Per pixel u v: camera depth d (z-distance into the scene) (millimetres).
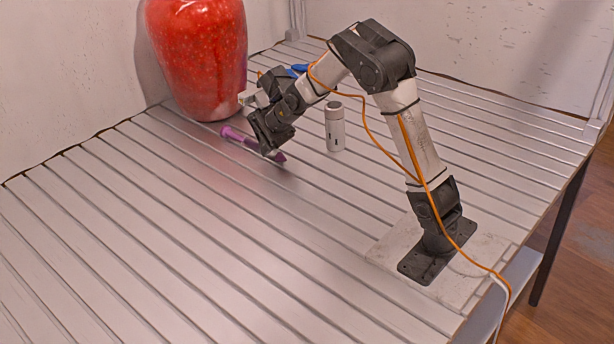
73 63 1302
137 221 1121
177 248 1047
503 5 1320
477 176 1167
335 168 1226
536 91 1375
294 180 1199
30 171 1299
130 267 1021
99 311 933
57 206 1199
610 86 1204
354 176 1196
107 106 1413
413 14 1528
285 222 1088
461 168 1206
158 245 1058
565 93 1330
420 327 862
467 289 899
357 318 884
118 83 1414
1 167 1258
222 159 1286
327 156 1275
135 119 1471
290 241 1042
